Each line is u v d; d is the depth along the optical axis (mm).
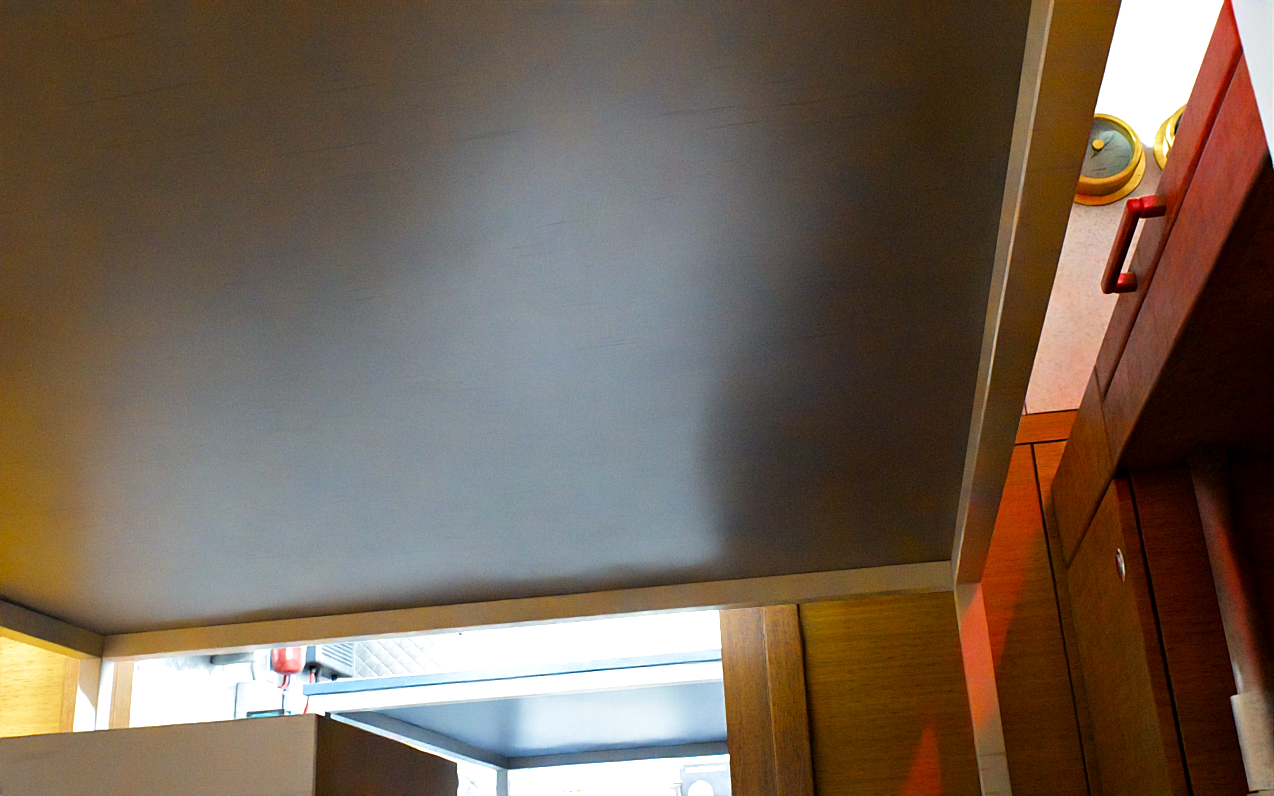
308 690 2735
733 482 1450
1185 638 1437
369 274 956
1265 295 1082
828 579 1837
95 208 853
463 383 1153
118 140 783
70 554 1586
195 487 1378
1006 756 1719
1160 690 1425
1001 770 1713
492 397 1187
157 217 867
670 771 5035
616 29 709
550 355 1106
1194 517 1479
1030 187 816
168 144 790
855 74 757
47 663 2179
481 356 1101
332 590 1810
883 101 784
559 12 694
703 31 714
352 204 864
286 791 964
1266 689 1341
